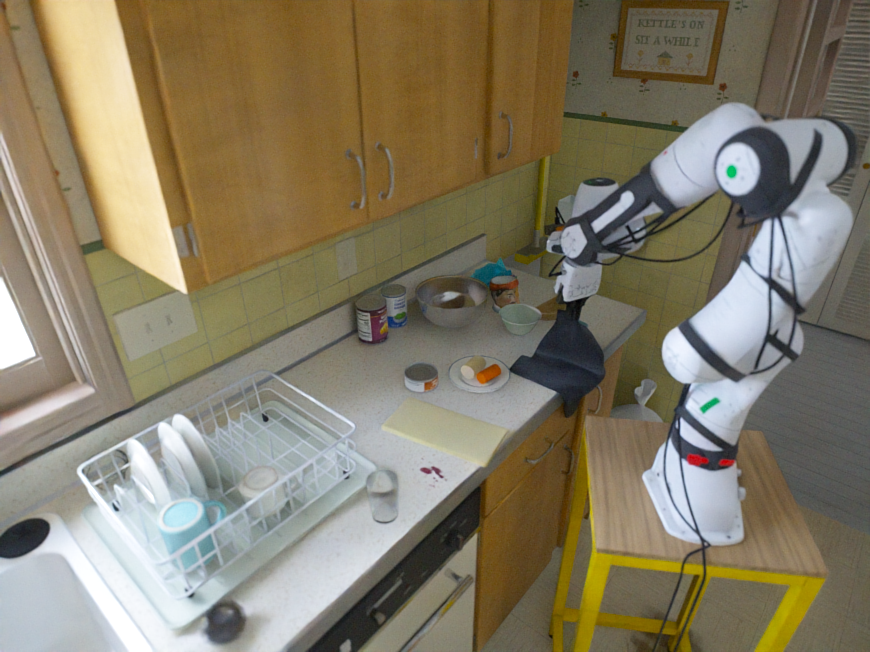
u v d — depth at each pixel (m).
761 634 1.741
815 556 0.967
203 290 1.239
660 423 1.289
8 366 1.042
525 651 1.721
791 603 0.997
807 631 1.742
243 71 0.793
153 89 0.726
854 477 2.308
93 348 1.081
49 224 0.951
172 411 1.254
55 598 1.022
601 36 1.908
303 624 0.869
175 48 0.712
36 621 1.006
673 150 0.907
